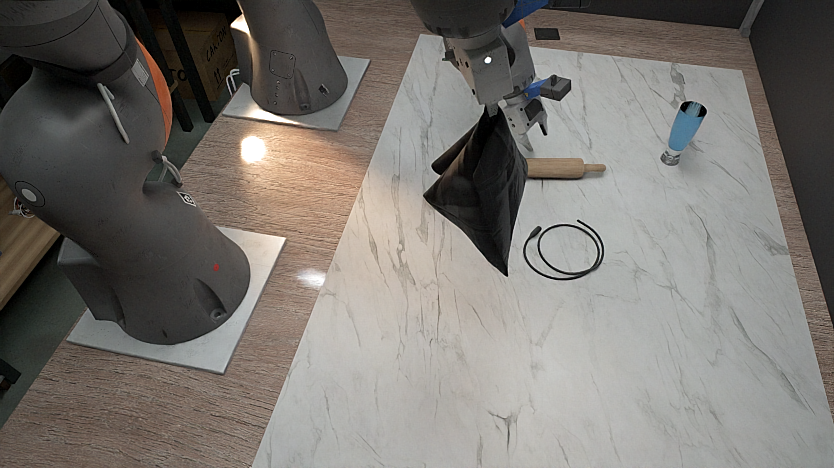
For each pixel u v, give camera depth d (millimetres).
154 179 2229
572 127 1280
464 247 1060
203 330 925
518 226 1092
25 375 1697
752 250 1053
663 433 835
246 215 1114
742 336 937
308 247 1062
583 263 1035
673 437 831
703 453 816
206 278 895
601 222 1098
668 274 1019
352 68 1416
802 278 1013
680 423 844
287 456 815
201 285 896
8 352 1747
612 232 1082
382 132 1272
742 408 859
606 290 997
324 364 908
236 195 1149
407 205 1129
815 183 1074
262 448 823
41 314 1834
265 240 1062
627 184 1164
